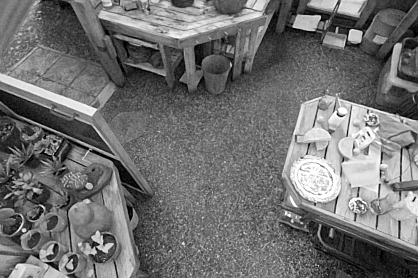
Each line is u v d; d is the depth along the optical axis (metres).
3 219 1.079
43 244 1.133
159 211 2.001
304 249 1.824
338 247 1.653
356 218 1.158
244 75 2.724
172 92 2.637
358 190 1.226
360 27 2.976
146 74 2.779
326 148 1.351
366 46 2.804
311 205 1.197
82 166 1.397
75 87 2.719
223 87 2.554
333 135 1.390
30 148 1.344
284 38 3.020
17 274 0.998
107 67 2.460
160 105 2.553
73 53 3.019
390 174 1.262
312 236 1.863
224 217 1.964
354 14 2.916
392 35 2.515
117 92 2.665
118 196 1.301
